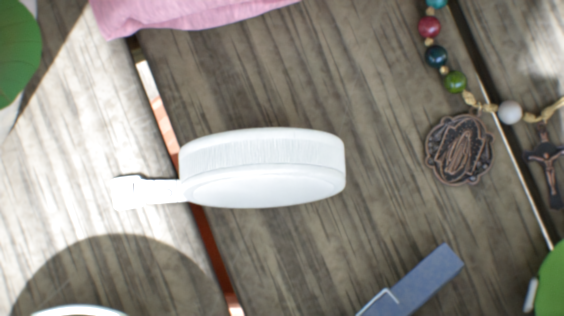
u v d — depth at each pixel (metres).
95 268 0.532
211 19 0.545
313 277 0.532
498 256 0.534
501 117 0.540
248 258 0.534
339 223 0.536
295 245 0.535
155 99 1.027
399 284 0.518
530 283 0.527
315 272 0.533
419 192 0.539
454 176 0.539
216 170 0.491
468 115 0.543
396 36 0.552
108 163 0.540
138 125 0.543
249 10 0.544
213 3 0.533
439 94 0.547
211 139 0.493
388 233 0.536
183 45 0.551
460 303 0.530
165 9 0.531
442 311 0.530
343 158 0.509
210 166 0.493
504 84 0.548
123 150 0.541
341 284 0.532
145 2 0.530
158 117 1.042
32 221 0.536
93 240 0.534
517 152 0.552
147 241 0.534
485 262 0.534
